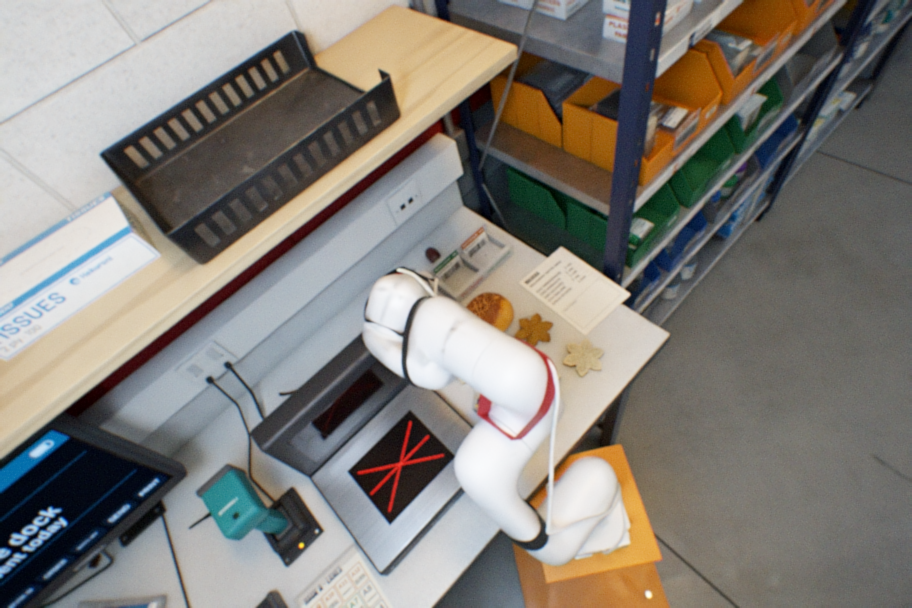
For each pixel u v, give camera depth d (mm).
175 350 910
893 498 1495
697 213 1520
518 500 589
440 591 816
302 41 739
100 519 771
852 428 1622
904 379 1672
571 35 762
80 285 563
